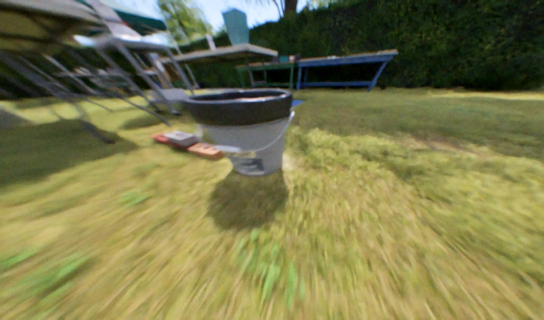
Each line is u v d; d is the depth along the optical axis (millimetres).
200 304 213
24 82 3401
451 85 2357
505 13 1669
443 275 242
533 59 1567
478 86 2026
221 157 634
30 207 404
